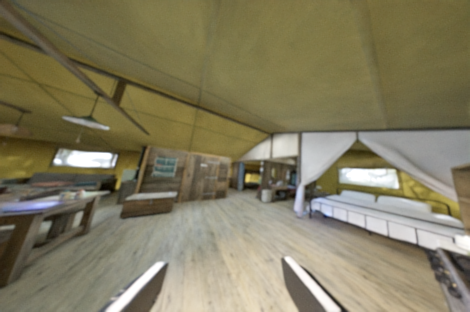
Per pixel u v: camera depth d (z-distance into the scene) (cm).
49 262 91.7
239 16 54.4
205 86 138.6
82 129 253.4
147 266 94.0
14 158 253.3
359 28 47.6
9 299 66.6
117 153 343.6
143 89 171.3
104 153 326.5
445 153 106.1
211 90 145.8
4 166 246.1
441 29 42.3
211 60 90.1
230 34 64.5
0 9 58.6
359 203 220.8
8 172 248.0
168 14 60.1
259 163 658.0
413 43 48.3
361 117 123.3
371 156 287.8
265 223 187.9
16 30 110.9
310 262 109.9
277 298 76.4
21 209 79.0
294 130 256.4
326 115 136.2
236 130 316.8
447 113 87.3
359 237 162.8
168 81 146.8
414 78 64.0
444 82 62.7
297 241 143.1
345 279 93.9
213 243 128.6
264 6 48.4
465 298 26.9
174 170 259.8
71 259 95.9
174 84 152.6
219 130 307.8
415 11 39.6
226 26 60.6
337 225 198.6
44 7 72.8
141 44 87.0
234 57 80.7
